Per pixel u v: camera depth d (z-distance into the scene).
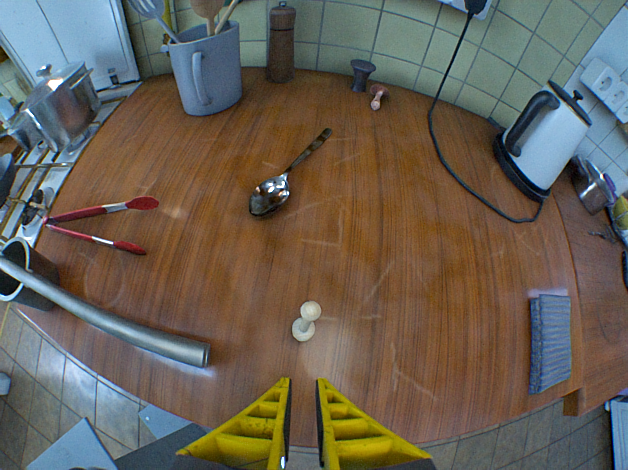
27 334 0.767
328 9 0.342
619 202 0.391
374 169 0.351
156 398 0.191
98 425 0.674
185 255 0.271
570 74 0.261
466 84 0.427
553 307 0.249
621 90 0.187
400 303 0.268
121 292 0.239
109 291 0.237
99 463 0.197
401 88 0.477
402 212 0.322
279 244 0.288
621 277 0.319
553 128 0.257
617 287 0.301
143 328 0.175
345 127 0.388
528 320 0.262
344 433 0.075
